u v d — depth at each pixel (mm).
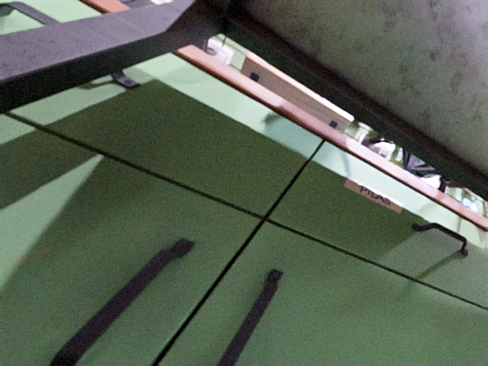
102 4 361
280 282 315
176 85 367
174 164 314
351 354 320
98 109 297
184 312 253
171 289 256
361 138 558
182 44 332
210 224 304
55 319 207
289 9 397
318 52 435
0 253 208
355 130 1289
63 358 185
